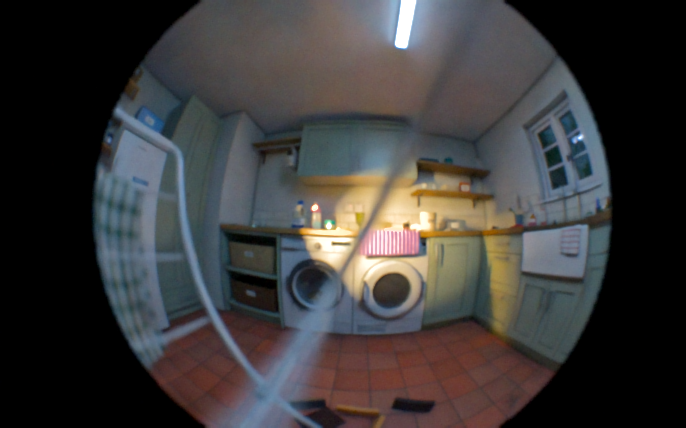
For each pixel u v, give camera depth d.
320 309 0.108
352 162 1.681
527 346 0.378
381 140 1.712
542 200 0.823
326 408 0.405
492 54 0.570
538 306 0.456
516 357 0.411
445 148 1.999
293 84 1.263
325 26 0.667
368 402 0.474
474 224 1.851
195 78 0.748
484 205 1.885
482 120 1.480
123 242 0.065
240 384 0.424
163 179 0.732
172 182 0.846
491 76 0.811
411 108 1.592
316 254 1.325
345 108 1.682
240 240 1.653
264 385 0.168
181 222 0.211
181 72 0.554
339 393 0.547
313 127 1.752
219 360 0.541
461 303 1.197
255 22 0.478
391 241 1.250
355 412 0.377
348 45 0.862
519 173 1.180
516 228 0.807
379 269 1.250
